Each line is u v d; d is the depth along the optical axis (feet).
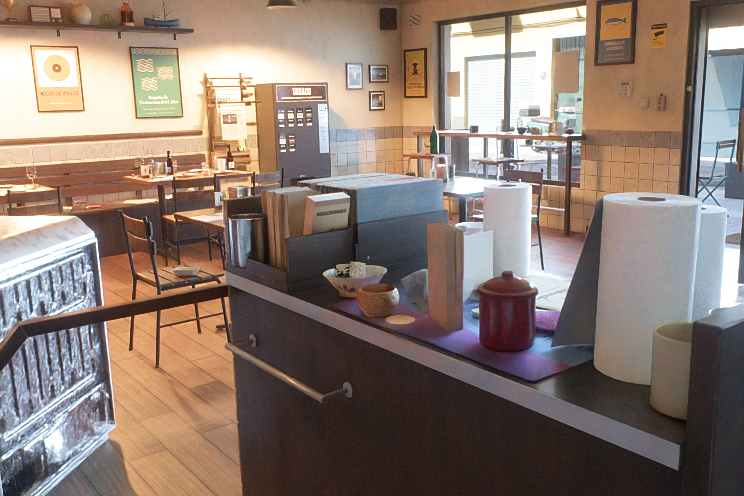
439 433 4.338
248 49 25.839
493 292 4.073
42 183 22.132
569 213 23.566
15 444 8.182
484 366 3.943
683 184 21.136
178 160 24.675
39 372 8.543
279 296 5.594
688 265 3.545
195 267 13.493
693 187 21.713
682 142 20.970
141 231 12.636
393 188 6.069
